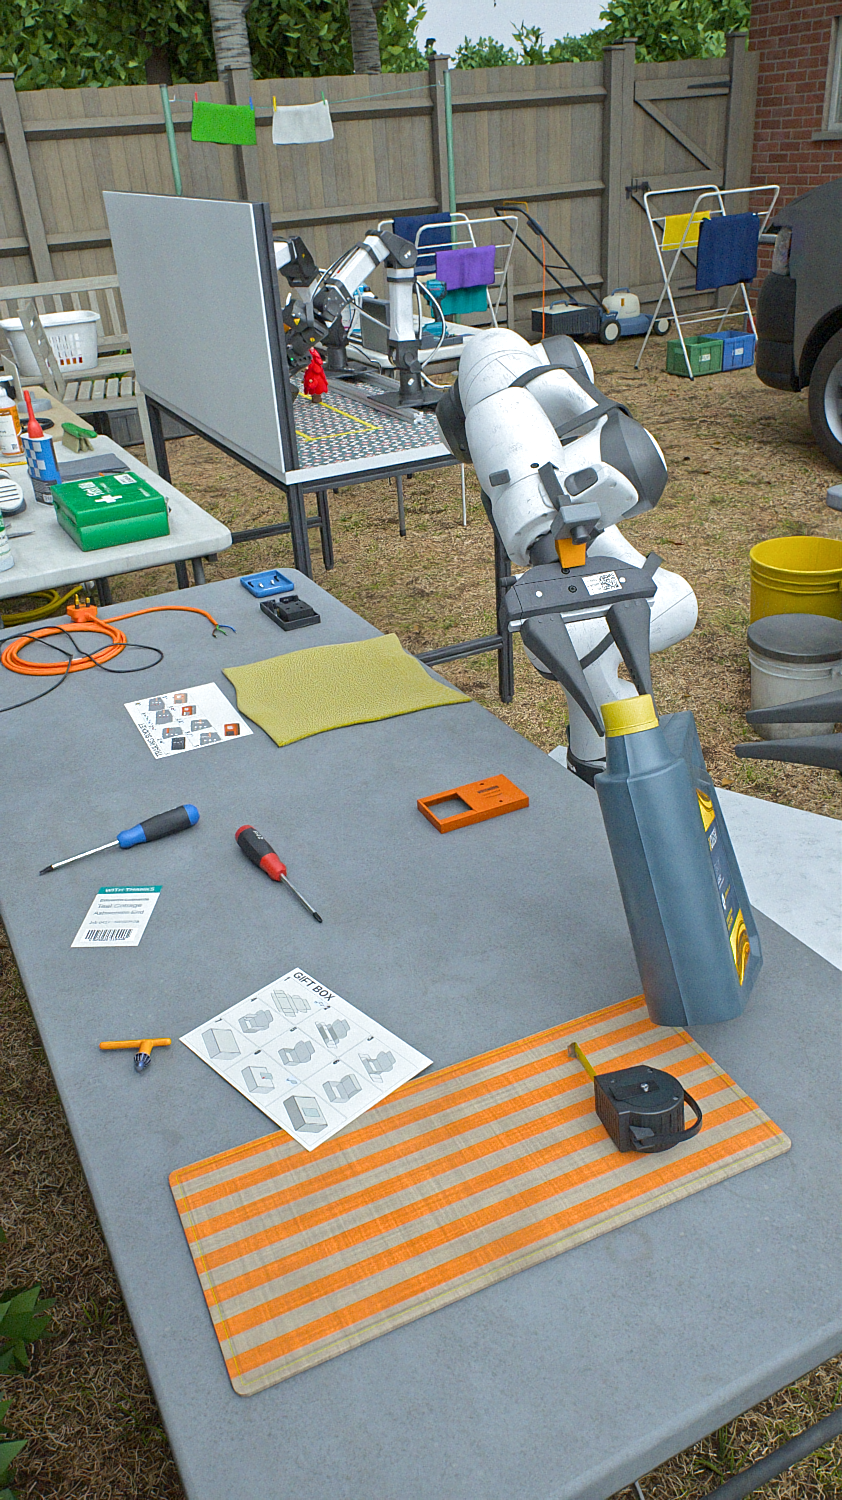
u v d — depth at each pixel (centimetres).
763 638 301.5
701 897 97.5
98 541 251.9
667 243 722.3
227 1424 79.4
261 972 121.5
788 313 521.0
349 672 186.4
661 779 96.1
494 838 141.3
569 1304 85.6
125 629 210.2
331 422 323.7
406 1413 79.2
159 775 160.8
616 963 119.2
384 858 139.0
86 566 245.3
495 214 832.7
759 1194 93.1
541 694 343.8
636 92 835.5
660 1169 95.3
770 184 898.3
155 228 323.6
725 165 893.9
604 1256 88.9
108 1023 116.0
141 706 180.8
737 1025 110.1
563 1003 114.3
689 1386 79.7
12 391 411.1
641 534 467.2
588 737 159.0
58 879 139.5
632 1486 101.6
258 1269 89.4
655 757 97.5
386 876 135.6
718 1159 95.9
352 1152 98.9
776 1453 107.7
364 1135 100.5
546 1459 76.0
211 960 123.8
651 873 97.4
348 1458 76.9
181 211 297.1
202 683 187.2
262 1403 80.5
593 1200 93.0
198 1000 118.2
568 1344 82.8
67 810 153.9
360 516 512.8
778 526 464.9
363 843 142.2
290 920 129.2
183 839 145.6
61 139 689.0
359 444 299.2
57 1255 180.3
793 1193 93.0
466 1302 86.2
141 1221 94.6
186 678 189.3
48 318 646.5
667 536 462.9
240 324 278.1
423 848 140.3
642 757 97.4
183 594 224.5
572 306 841.4
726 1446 148.6
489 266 631.2
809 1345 81.9
